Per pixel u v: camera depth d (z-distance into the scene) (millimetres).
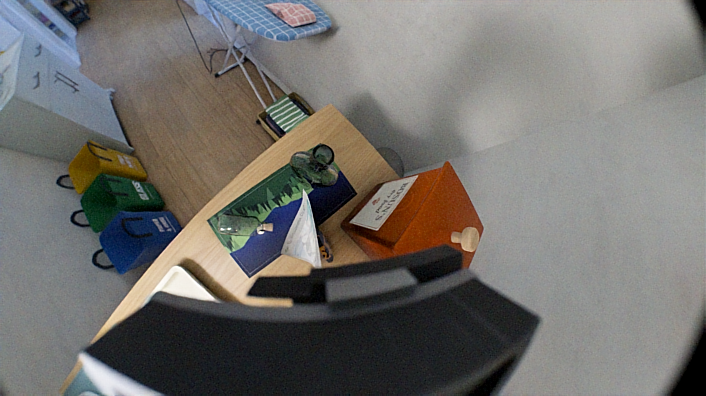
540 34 140
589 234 83
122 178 540
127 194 520
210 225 243
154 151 832
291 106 1077
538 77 197
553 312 77
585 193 109
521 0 124
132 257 493
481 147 462
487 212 294
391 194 246
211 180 961
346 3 404
